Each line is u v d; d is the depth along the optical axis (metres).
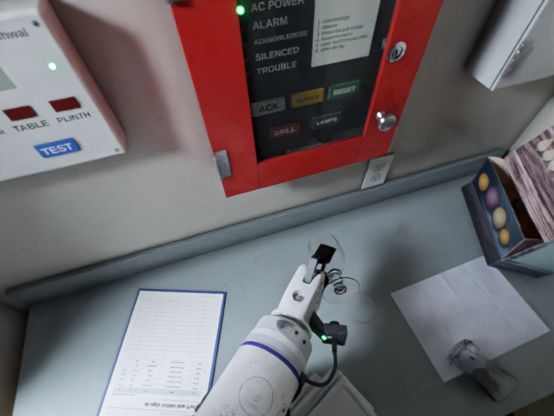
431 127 0.731
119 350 0.686
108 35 0.373
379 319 0.715
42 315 0.741
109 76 0.410
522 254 0.659
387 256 0.810
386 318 0.716
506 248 0.673
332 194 0.826
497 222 0.708
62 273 0.720
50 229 0.596
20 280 0.691
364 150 0.579
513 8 0.490
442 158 0.862
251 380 0.370
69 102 0.376
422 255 0.809
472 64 0.588
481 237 0.751
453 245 0.824
